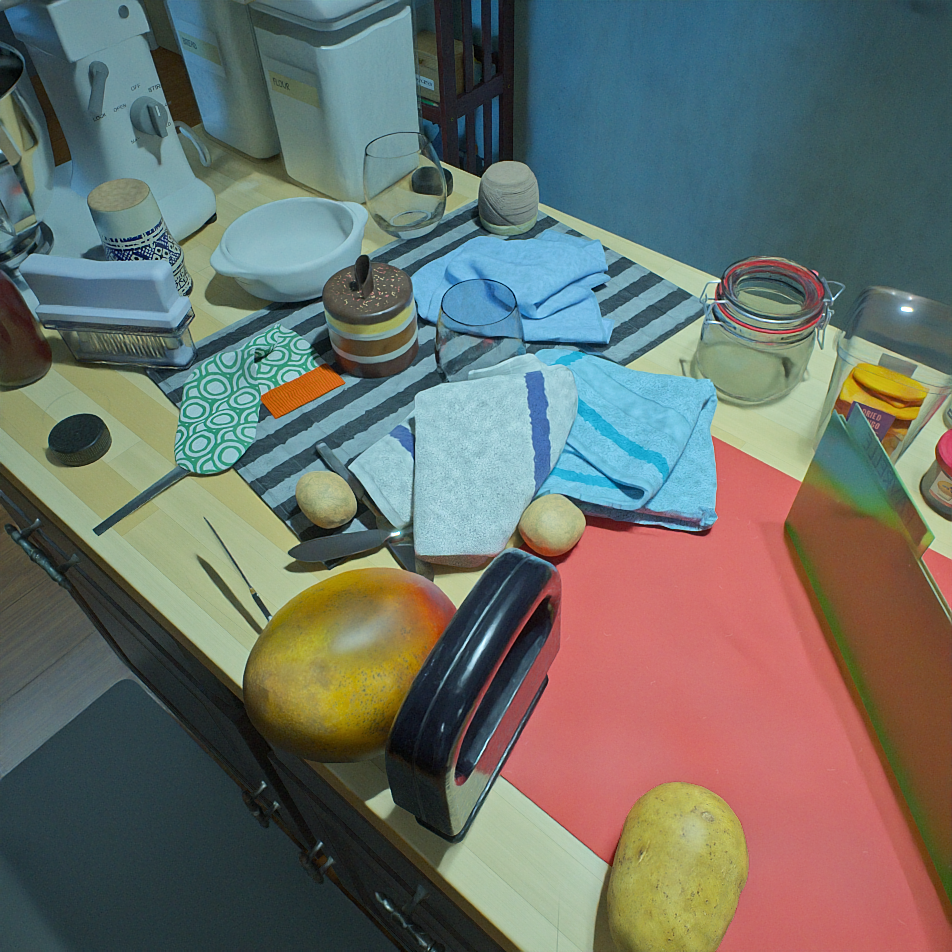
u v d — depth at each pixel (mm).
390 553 658
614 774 536
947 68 1574
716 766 538
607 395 722
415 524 631
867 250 1898
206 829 1394
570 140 2271
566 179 2365
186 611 628
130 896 1329
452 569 646
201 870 1351
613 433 692
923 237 1796
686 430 678
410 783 436
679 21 1865
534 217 931
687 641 597
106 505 699
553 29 2094
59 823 1407
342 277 765
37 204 814
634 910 433
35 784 1452
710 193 2080
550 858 506
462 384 679
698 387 701
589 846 508
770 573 633
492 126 2429
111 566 659
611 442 687
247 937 1285
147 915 1310
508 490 637
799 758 539
